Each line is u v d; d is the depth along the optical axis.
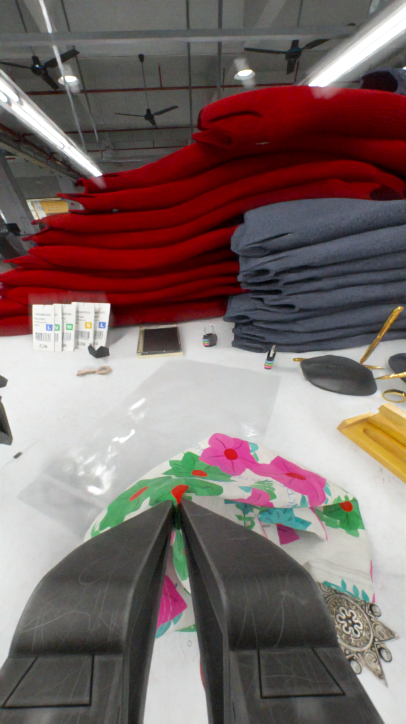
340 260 0.314
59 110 6.361
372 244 0.292
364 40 1.136
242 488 0.144
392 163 0.353
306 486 0.186
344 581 0.167
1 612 0.167
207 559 0.056
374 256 0.314
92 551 0.058
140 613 0.066
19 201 7.657
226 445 0.234
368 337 0.424
